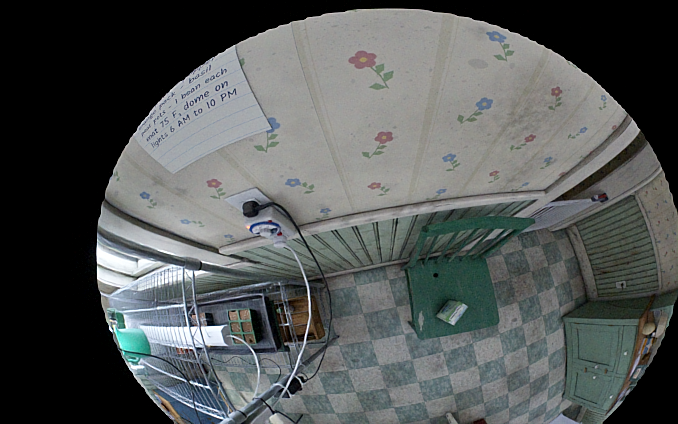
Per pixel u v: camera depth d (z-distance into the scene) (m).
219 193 0.238
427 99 0.165
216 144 0.146
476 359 1.190
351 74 0.117
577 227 1.327
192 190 0.200
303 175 0.270
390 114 0.185
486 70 0.111
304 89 0.122
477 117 0.199
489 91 0.147
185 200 0.211
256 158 0.201
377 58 0.099
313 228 0.446
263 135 0.167
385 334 1.245
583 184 1.103
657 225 0.423
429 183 0.380
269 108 0.132
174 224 0.253
